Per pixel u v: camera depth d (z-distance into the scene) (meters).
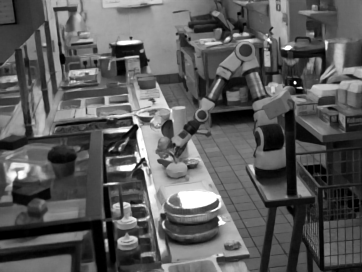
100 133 1.883
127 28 9.848
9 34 6.437
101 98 4.893
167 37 9.955
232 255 2.133
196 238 2.232
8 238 1.238
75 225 1.248
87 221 1.249
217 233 2.311
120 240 2.225
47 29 6.047
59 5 8.098
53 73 6.088
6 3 6.354
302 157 6.057
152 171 3.044
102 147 1.770
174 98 9.037
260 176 3.052
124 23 9.824
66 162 1.508
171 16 9.884
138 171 3.125
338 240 3.115
